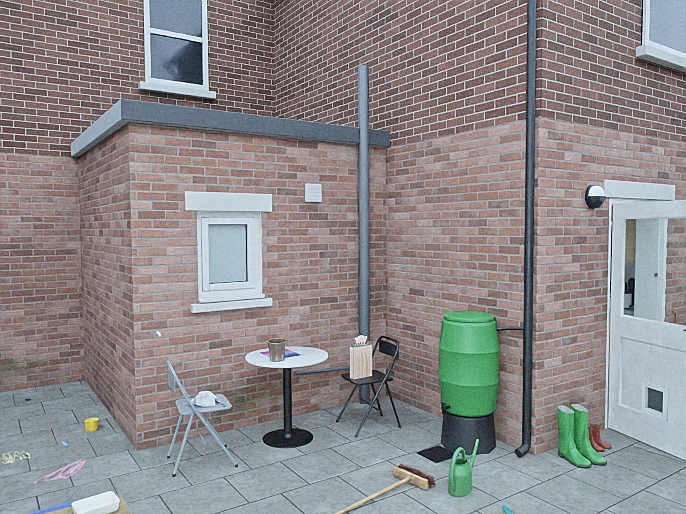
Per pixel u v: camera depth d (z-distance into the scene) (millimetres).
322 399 5425
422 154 5272
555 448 4448
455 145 4910
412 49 5338
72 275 6420
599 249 4691
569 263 4463
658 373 4415
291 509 3508
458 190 4898
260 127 4855
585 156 4523
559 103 4295
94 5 6433
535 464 4153
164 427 4557
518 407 4433
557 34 4245
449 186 4993
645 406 4518
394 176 5638
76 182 6404
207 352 4737
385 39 5676
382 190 5741
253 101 7609
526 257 4221
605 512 3450
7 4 5950
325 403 5446
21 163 6086
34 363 6238
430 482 3770
